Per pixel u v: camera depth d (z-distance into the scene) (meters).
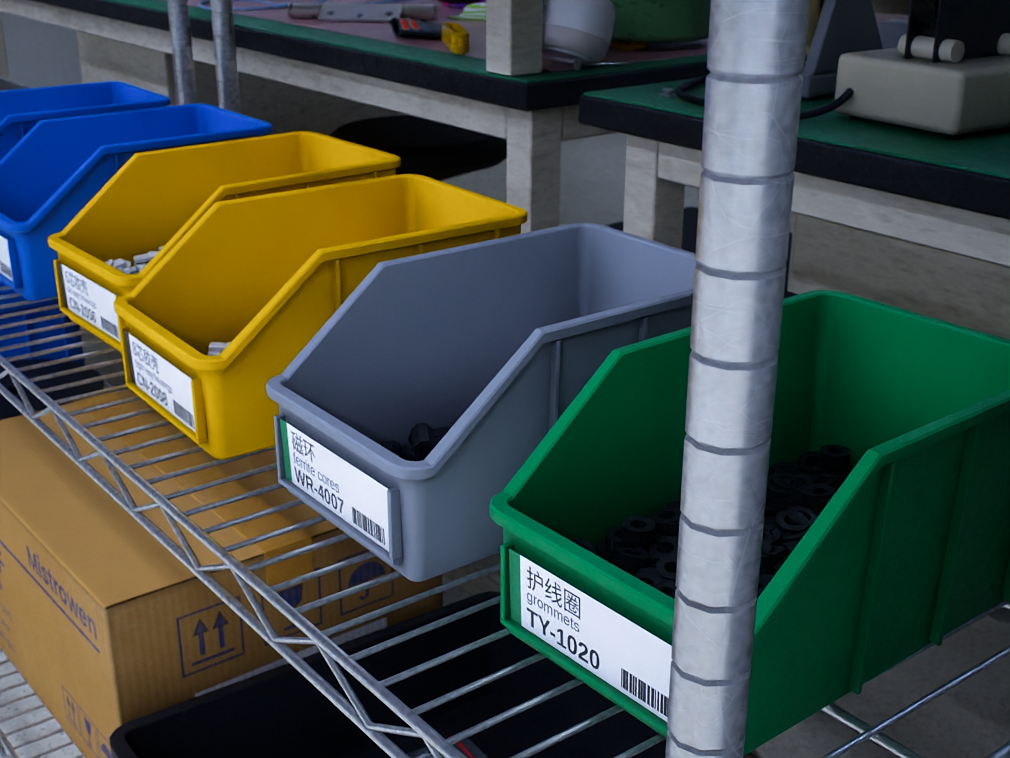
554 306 0.818
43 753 1.220
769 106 0.321
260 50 1.550
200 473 1.280
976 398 0.629
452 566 0.645
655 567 0.575
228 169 1.062
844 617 0.526
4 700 1.547
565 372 0.649
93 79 2.589
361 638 1.186
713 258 0.339
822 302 0.684
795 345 0.680
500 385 0.618
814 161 0.923
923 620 0.573
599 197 3.926
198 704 1.092
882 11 3.464
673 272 0.761
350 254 0.767
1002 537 0.597
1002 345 0.612
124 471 0.760
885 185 0.880
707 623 0.377
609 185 4.076
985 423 0.549
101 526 1.178
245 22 1.611
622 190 4.013
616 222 3.648
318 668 1.156
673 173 1.082
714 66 0.325
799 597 0.498
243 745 1.133
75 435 1.367
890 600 0.546
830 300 0.684
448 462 0.620
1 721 1.267
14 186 1.143
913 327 0.649
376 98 1.423
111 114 1.179
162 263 0.852
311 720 1.170
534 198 1.248
